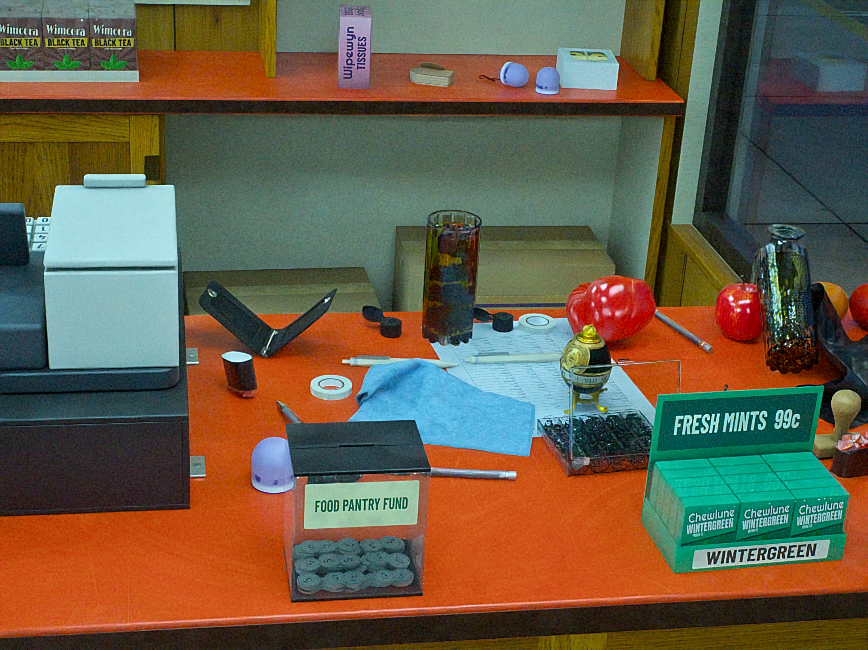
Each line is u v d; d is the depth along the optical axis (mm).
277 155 3254
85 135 2850
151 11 3089
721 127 3034
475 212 3387
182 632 1321
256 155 3246
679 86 3090
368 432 1370
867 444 1612
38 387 1457
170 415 1439
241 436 1624
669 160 3092
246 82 2940
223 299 1823
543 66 3175
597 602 1386
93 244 1451
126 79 2894
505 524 1493
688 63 3035
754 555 1441
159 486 1468
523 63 3189
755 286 1912
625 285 1839
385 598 1367
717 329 1949
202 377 1745
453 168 3334
